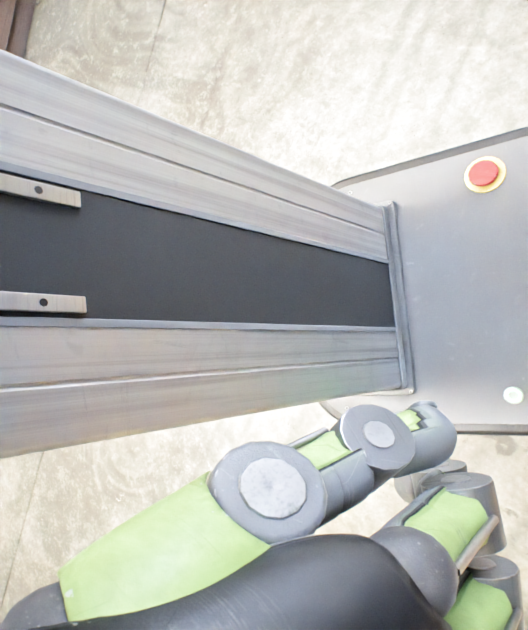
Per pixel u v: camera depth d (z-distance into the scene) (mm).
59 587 85
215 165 454
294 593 82
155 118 406
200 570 84
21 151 317
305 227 553
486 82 894
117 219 365
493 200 645
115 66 1472
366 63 1025
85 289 338
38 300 308
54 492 1575
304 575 85
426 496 122
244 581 83
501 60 881
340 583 85
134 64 1425
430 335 684
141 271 375
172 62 1340
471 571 132
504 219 637
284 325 499
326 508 110
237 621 77
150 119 402
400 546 98
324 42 1082
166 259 395
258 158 504
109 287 353
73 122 348
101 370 340
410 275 702
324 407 773
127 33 1446
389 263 700
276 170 525
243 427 1171
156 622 75
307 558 89
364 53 1028
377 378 635
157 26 1377
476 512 122
